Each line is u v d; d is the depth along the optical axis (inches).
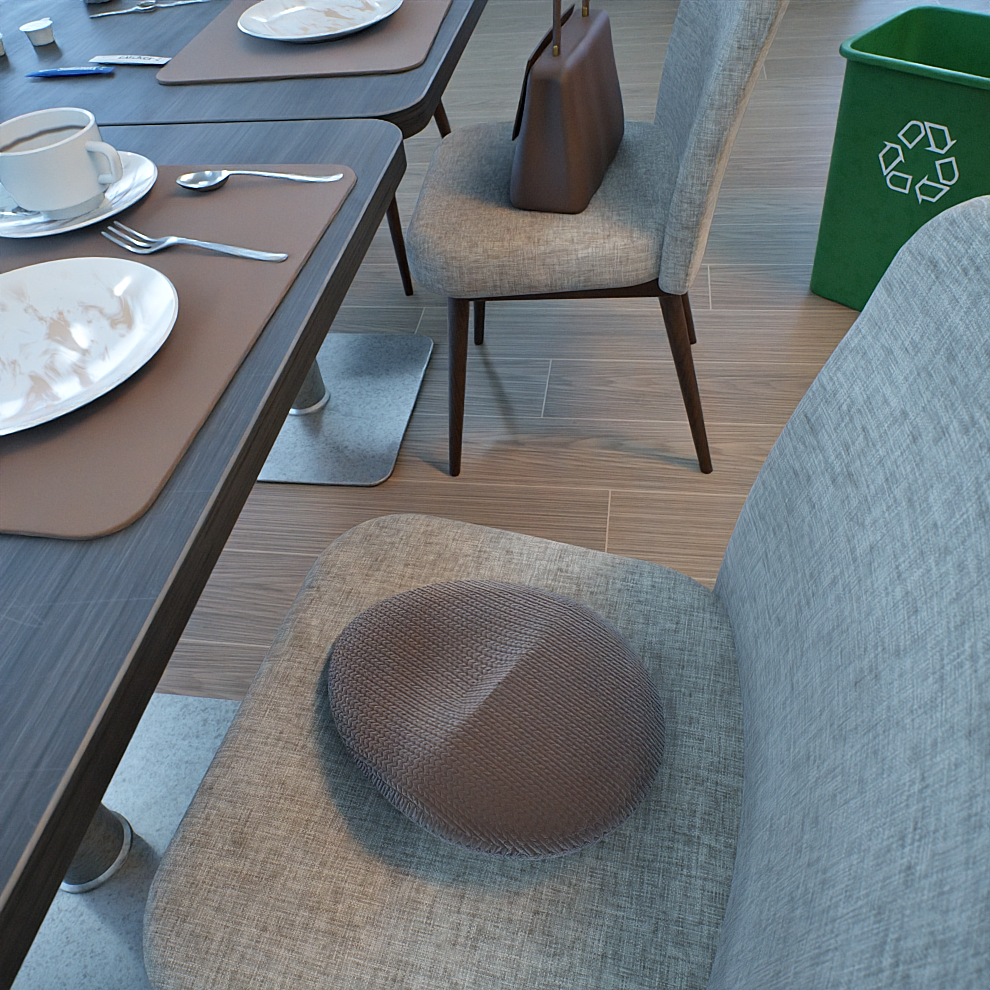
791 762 19.23
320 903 21.88
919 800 13.18
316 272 23.05
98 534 16.50
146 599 15.35
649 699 22.62
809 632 20.34
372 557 30.22
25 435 18.86
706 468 56.64
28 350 20.87
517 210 47.33
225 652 50.21
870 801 14.66
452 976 20.44
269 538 56.47
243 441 18.32
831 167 62.88
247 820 23.68
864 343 20.34
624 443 59.88
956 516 15.52
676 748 24.04
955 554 15.18
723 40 41.39
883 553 17.73
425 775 21.31
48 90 35.77
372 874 22.33
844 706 17.31
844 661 18.03
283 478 59.90
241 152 29.29
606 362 66.66
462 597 26.39
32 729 13.63
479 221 46.96
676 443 59.40
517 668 23.04
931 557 15.96
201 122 31.83
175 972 21.25
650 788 23.40
